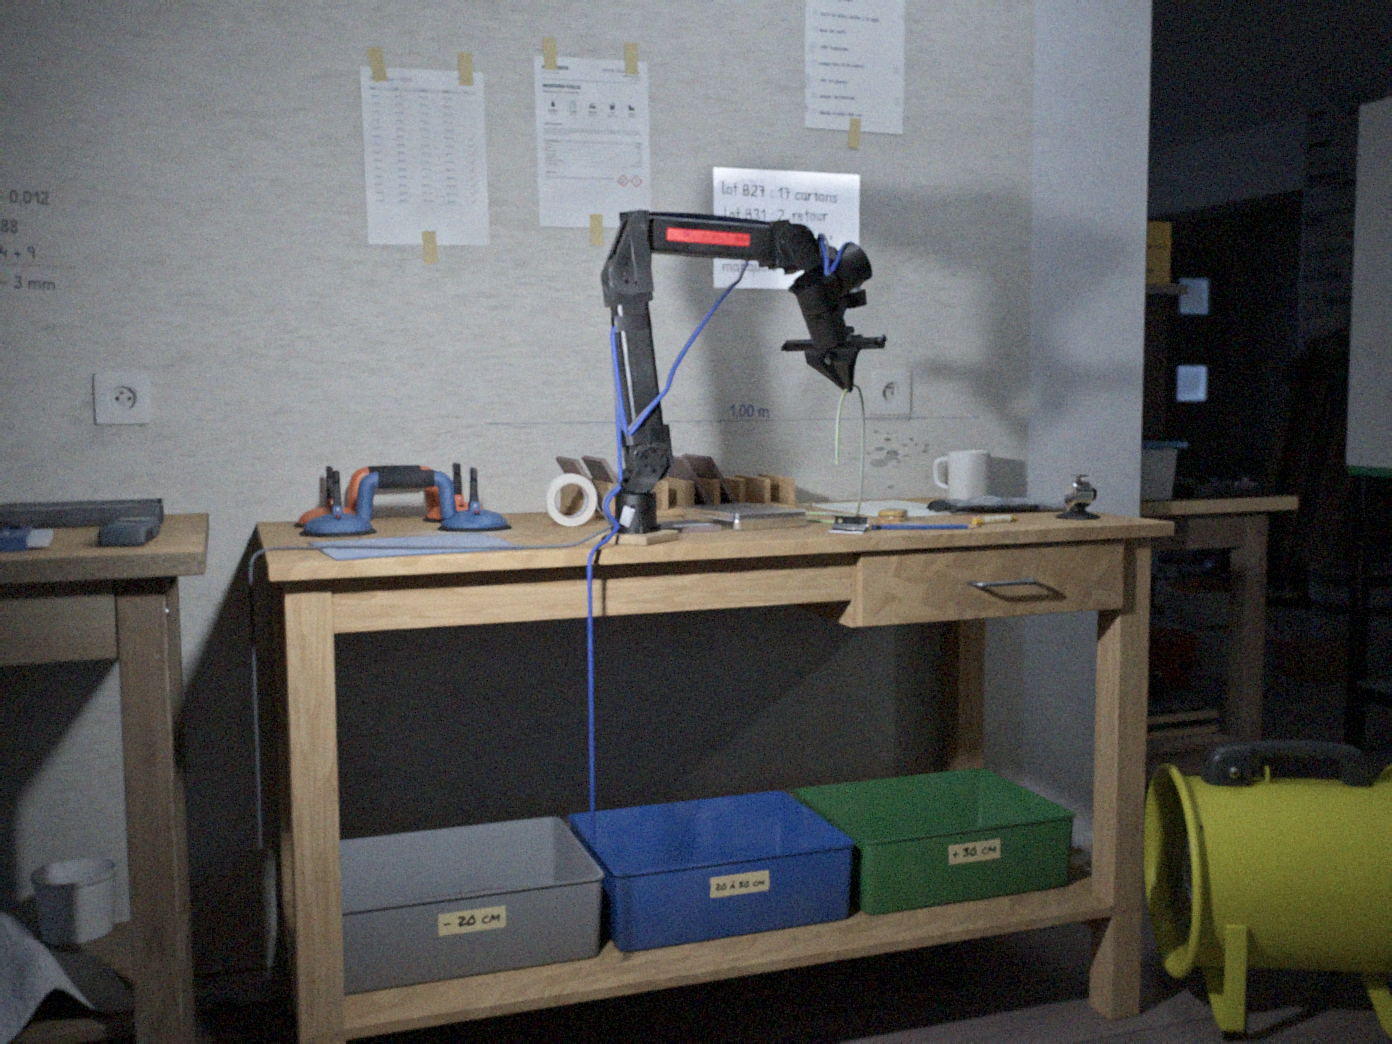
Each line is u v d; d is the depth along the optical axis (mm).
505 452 2389
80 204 2129
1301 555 6523
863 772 2684
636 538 1871
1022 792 2432
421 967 1930
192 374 2205
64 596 1654
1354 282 3689
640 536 1869
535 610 1850
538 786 2460
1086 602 2128
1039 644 2798
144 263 2167
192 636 2239
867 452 2628
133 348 2172
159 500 2149
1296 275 9757
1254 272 10150
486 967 1963
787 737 2621
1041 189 2710
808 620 2615
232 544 2248
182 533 1887
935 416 2672
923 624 2702
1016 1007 2284
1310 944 2128
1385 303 3588
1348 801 2181
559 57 2362
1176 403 10094
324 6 2226
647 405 1888
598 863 2116
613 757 2504
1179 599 4891
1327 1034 2182
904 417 2649
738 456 2538
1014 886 2259
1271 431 10044
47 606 1648
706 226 1888
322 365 2272
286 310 2246
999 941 2557
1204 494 3091
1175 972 2221
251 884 2304
